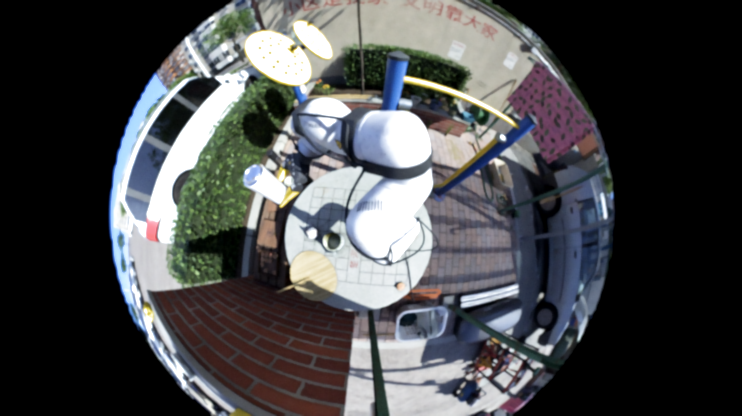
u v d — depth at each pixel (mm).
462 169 883
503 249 1277
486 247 1295
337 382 205
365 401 769
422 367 938
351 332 494
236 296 513
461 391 605
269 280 838
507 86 844
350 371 951
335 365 278
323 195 686
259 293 660
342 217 659
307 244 627
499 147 533
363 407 718
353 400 776
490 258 1258
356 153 176
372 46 933
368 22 634
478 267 1240
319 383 190
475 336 786
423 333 890
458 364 892
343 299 565
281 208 960
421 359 977
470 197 1452
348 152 174
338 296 569
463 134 1734
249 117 1025
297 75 491
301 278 582
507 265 1218
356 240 181
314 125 165
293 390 141
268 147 1552
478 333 785
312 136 187
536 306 948
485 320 829
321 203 676
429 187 192
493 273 1208
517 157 1704
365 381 901
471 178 1521
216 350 140
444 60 960
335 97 1402
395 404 725
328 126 168
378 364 419
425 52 954
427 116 1509
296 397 121
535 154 1733
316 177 1507
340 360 305
